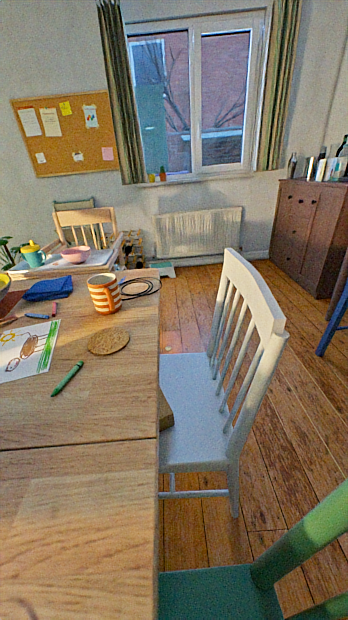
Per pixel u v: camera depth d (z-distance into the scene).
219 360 0.728
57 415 0.380
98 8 1.687
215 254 2.845
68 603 0.210
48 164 2.258
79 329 0.590
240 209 2.477
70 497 0.280
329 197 1.692
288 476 0.906
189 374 0.809
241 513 0.822
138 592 0.213
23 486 0.295
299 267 2.152
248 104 2.089
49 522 0.262
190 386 0.765
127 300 0.702
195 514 0.831
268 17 1.793
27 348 0.538
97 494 0.281
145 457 0.312
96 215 1.356
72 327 0.600
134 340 0.532
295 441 1.015
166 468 0.573
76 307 0.691
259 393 0.421
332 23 1.823
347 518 0.215
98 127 2.116
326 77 1.996
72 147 2.191
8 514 0.271
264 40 1.860
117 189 2.410
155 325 0.576
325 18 1.807
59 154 2.217
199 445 0.601
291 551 0.293
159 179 2.409
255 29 1.838
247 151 2.285
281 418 1.109
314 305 1.916
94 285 0.587
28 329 0.608
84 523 0.258
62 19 1.759
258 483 0.894
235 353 1.514
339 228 1.657
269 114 1.997
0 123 2.081
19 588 0.221
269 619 0.365
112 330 0.563
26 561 0.236
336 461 0.936
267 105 1.980
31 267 1.035
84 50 1.853
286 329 1.680
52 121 2.079
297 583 0.677
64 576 0.225
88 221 1.372
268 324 0.373
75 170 2.294
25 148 2.189
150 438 0.337
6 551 0.244
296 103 2.083
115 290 0.620
